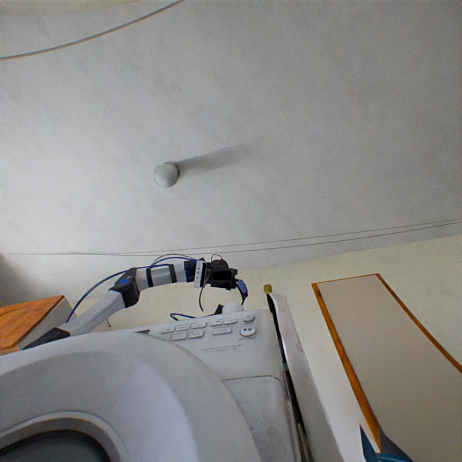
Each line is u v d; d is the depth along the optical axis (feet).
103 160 6.366
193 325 1.851
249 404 1.234
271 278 6.917
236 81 5.622
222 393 1.147
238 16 5.221
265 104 5.778
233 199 6.656
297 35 5.306
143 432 1.150
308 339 5.042
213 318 1.904
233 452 0.947
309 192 6.533
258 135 6.031
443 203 6.574
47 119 6.059
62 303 6.262
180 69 5.569
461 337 4.583
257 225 6.929
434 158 6.163
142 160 6.335
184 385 1.197
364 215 6.740
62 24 5.428
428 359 4.208
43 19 5.435
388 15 5.234
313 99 5.719
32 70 5.732
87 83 5.743
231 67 5.527
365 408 3.830
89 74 5.679
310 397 2.300
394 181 6.379
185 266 3.538
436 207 6.616
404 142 6.031
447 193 6.476
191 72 5.583
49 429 1.365
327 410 3.943
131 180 6.540
